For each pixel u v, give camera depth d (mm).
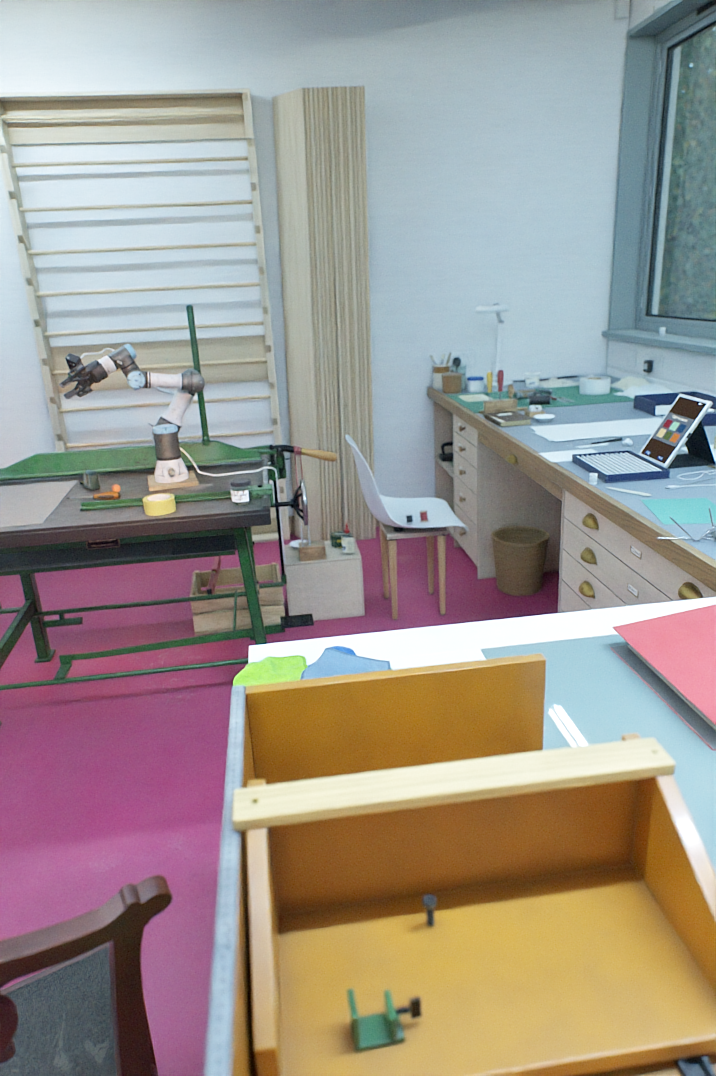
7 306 4141
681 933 719
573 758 751
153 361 4315
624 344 4436
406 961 714
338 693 952
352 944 735
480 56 4044
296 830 740
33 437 4386
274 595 3467
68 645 3433
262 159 4067
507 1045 634
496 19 3998
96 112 3883
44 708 2926
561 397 3909
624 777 734
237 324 4253
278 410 4400
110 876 2075
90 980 1253
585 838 792
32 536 2442
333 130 3882
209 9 3818
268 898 659
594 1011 658
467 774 735
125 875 2076
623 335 4302
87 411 4377
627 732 1120
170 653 3306
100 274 4148
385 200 4214
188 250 4166
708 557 1753
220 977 555
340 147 3907
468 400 4008
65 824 2286
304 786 730
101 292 4108
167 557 2731
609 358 4644
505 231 4353
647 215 4295
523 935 735
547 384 4372
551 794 767
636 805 786
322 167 3924
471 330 4513
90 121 3892
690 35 3789
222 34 3860
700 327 3884
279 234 4173
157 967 1793
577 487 2427
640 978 686
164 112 3875
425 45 3994
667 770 738
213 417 4482
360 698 959
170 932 1886
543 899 775
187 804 2342
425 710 978
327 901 775
